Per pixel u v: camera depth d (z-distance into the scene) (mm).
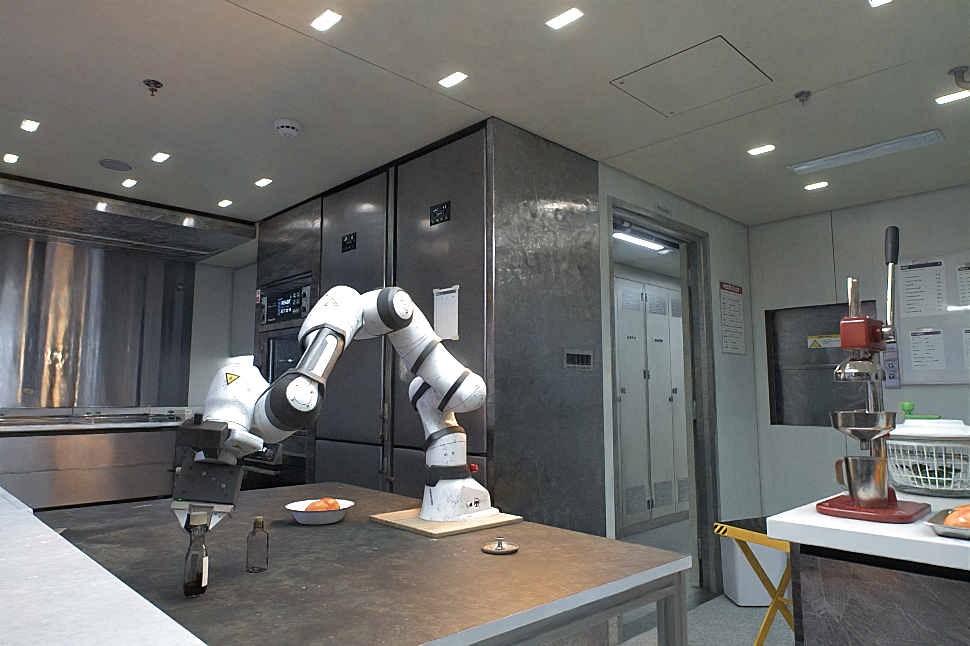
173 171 3084
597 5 1769
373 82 2205
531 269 2559
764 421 3925
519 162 2563
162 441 3811
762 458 3915
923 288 3370
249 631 904
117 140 2707
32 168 3042
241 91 2270
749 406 3896
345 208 3231
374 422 2892
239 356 4699
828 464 3644
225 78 2177
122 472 3648
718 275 3748
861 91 2272
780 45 1972
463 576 1177
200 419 1024
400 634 892
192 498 1083
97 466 3563
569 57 2042
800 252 3852
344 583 1133
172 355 4537
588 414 2744
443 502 1636
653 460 5195
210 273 4779
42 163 2976
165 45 1971
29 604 509
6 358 3865
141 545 1419
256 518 1221
